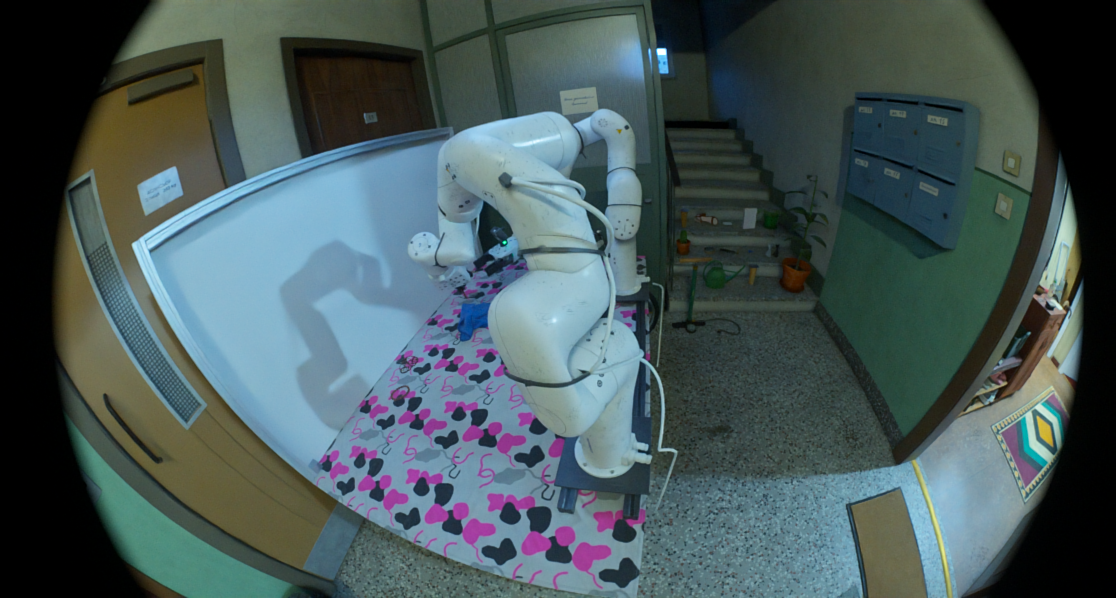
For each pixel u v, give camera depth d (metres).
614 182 0.764
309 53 0.664
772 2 1.341
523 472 0.561
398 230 0.941
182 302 0.260
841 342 1.483
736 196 2.659
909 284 0.853
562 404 0.297
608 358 0.351
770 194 2.524
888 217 0.968
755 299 1.930
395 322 0.940
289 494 0.678
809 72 1.330
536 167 0.269
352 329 0.753
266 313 0.476
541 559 0.401
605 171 1.675
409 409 0.733
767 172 2.510
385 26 0.974
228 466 0.468
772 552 0.727
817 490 0.868
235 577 0.282
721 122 3.431
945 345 0.595
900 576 0.334
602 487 0.482
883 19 0.452
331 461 0.576
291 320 0.548
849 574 0.493
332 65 0.812
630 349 0.377
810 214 1.546
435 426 0.681
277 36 0.467
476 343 0.955
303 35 0.575
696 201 2.655
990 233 0.318
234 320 0.389
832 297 1.611
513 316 0.269
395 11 0.991
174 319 0.233
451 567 0.865
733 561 0.753
